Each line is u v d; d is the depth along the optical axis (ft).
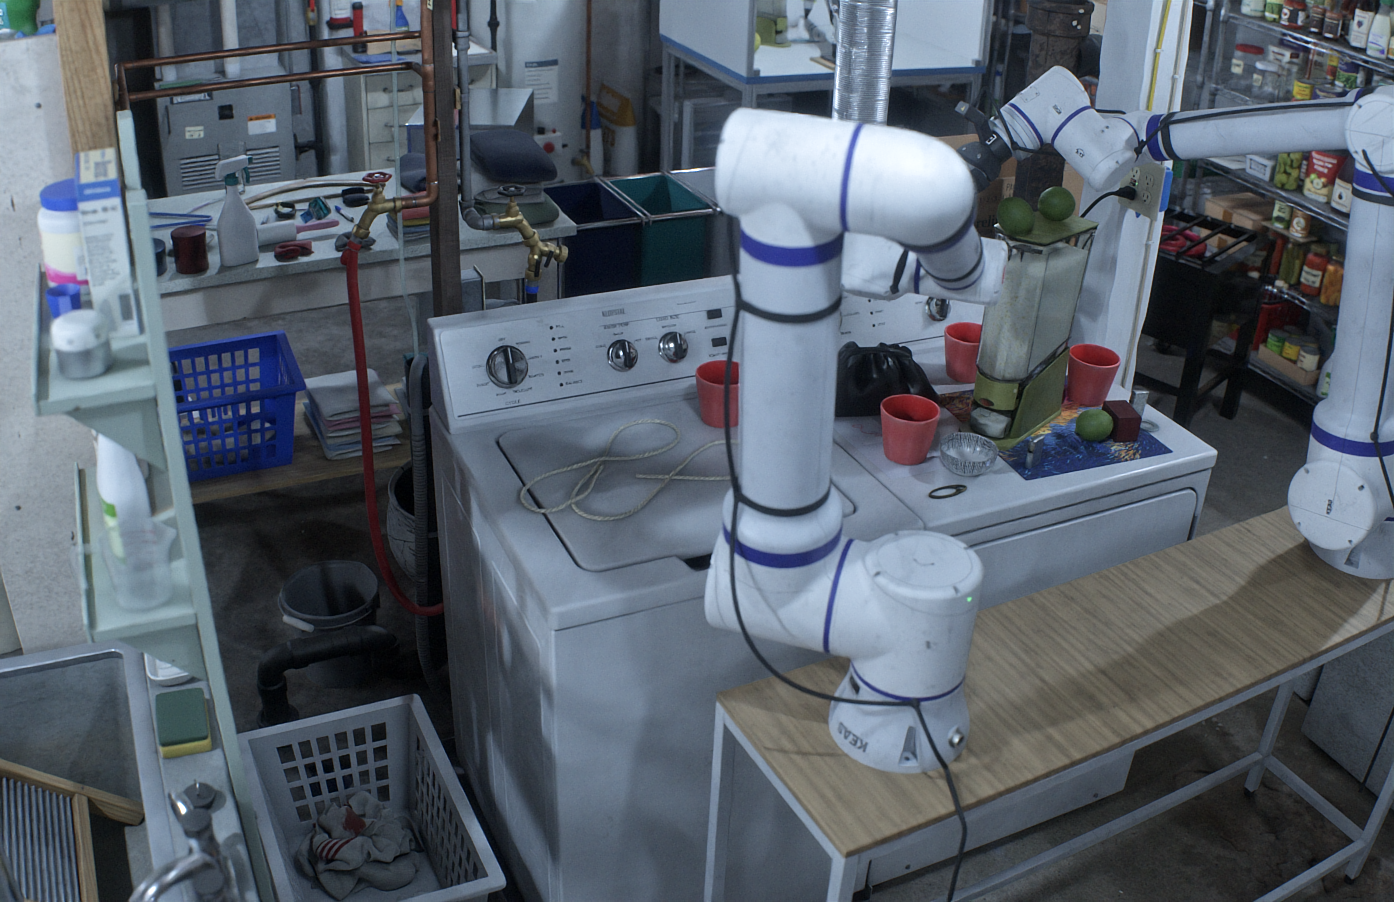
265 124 16.556
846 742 5.866
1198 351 13.281
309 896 8.368
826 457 5.382
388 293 11.066
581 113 20.094
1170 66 8.925
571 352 8.125
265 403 12.526
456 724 9.314
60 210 4.953
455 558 8.254
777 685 6.305
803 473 5.334
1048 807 9.001
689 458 7.623
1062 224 7.685
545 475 7.408
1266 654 6.541
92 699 6.258
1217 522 12.916
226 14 15.938
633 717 6.900
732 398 7.848
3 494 5.852
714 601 5.769
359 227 8.063
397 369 15.452
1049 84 7.459
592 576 6.604
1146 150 7.513
